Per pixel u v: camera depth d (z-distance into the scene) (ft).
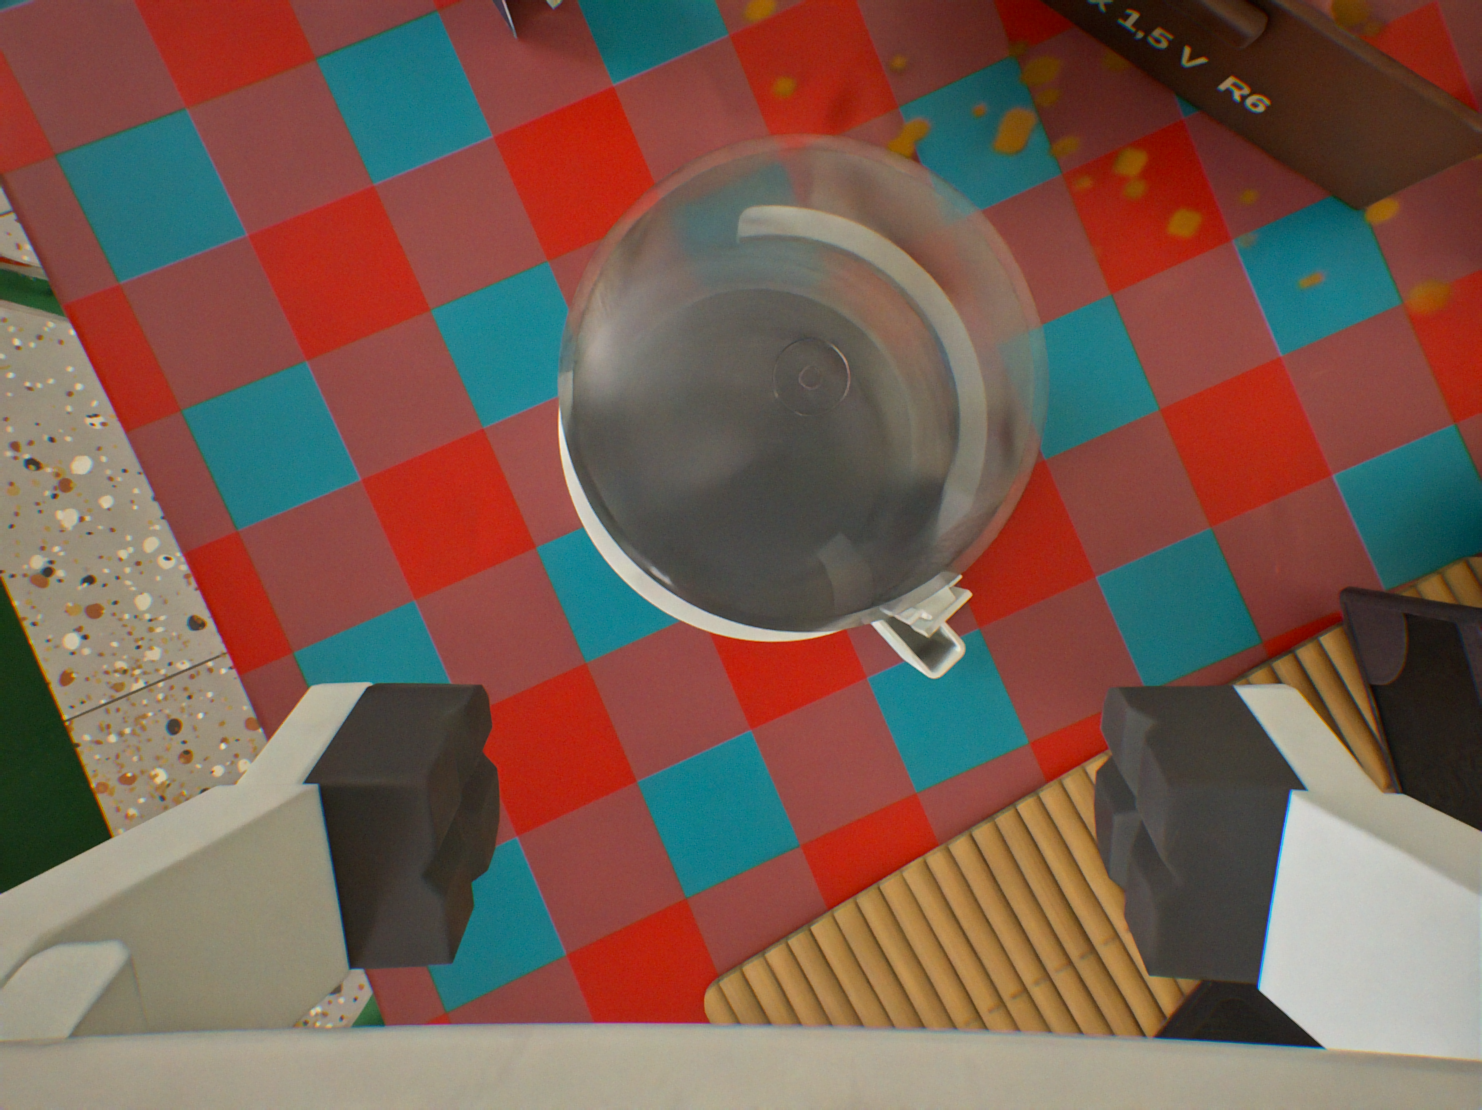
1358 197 0.888
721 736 0.893
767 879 0.894
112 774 3.296
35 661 1.275
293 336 0.880
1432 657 0.809
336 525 0.881
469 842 0.336
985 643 0.900
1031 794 0.899
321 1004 3.319
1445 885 0.249
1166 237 0.904
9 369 3.283
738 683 0.893
